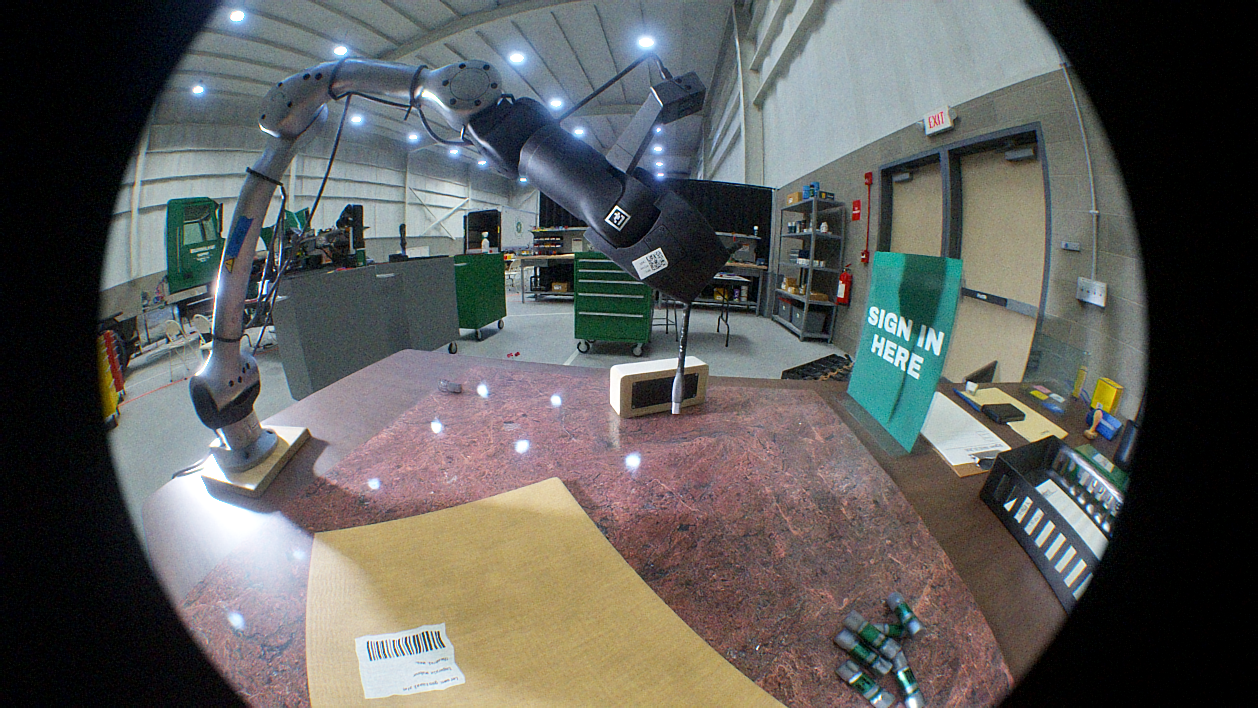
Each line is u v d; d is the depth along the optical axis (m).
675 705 0.094
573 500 0.277
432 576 0.168
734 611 0.161
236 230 0.140
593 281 2.662
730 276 3.408
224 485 0.134
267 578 0.089
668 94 0.201
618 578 0.193
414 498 0.249
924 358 0.304
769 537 0.228
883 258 0.405
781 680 0.099
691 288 0.268
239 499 0.140
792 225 4.054
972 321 1.354
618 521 0.258
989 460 0.231
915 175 1.822
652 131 0.229
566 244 5.713
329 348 1.334
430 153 19.431
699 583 0.190
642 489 0.301
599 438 0.392
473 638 0.127
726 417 0.446
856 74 2.209
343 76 0.151
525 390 0.517
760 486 0.297
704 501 0.282
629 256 0.260
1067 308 0.439
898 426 0.344
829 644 0.114
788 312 4.151
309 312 1.171
